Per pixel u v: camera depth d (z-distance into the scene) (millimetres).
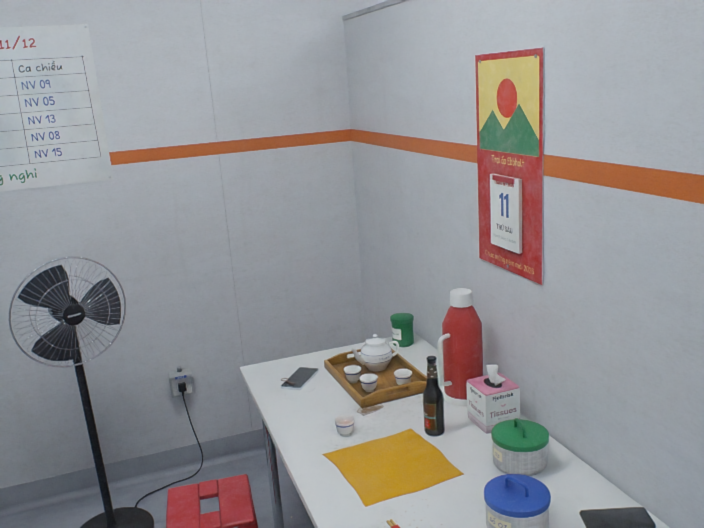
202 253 3049
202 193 2988
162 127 2870
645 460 1565
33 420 2969
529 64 1748
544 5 1661
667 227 1392
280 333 3262
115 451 3124
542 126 1736
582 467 1751
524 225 1884
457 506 1630
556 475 1725
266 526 2790
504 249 2004
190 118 2900
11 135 2686
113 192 2864
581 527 1525
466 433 1956
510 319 2043
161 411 3153
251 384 2380
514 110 1845
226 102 2934
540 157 1764
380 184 2896
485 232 2096
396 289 2905
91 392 3025
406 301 2817
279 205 3117
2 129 2671
